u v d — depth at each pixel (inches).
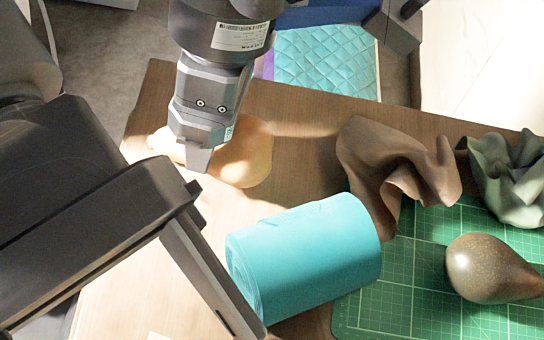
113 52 67.48
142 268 22.03
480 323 22.30
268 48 19.44
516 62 43.91
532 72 41.10
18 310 8.42
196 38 18.49
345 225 20.30
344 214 20.55
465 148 26.35
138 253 22.32
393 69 71.43
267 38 18.97
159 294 21.60
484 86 49.24
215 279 9.83
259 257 19.44
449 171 23.01
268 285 19.23
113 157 9.65
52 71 10.35
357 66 57.84
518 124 42.03
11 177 9.14
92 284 21.46
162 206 9.47
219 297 9.81
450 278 21.63
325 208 20.96
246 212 23.77
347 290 20.67
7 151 9.24
